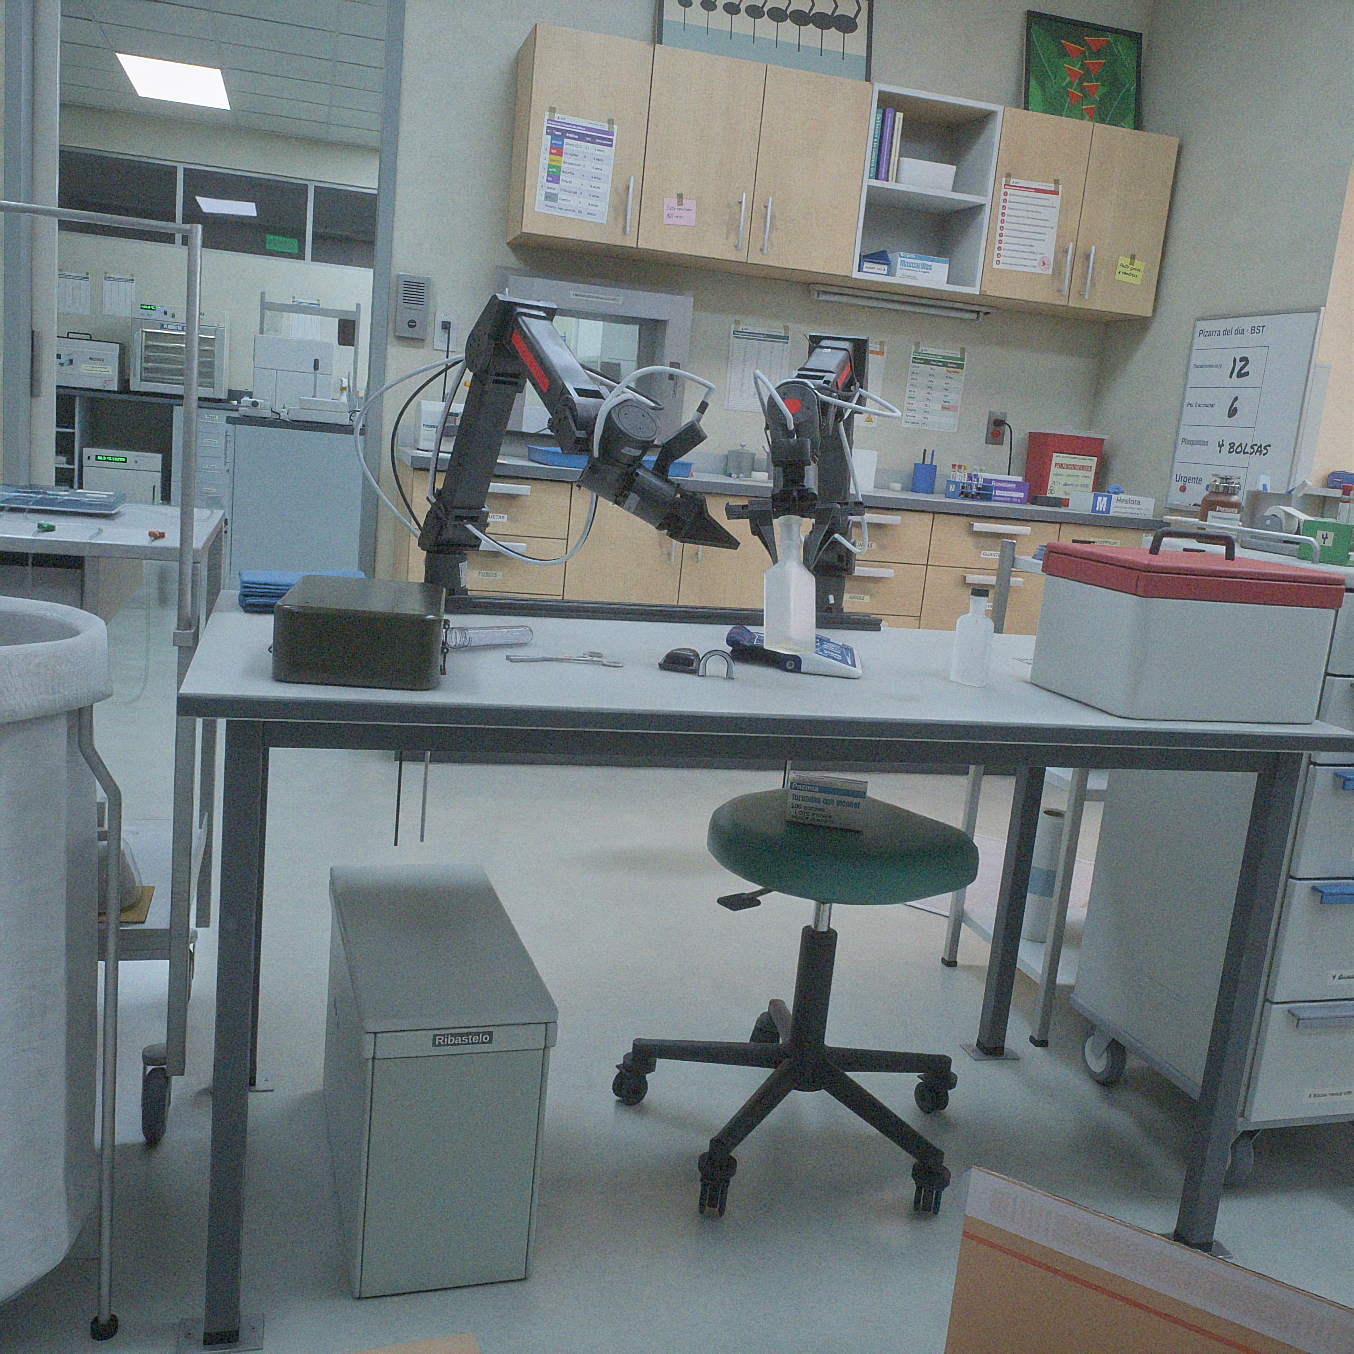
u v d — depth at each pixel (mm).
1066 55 4531
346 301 9893
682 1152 1960
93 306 9454
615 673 1591
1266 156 4036
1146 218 4421
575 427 1556
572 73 3851
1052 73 4515
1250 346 4047
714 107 3977
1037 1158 2040
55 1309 1507
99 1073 2021
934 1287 1701
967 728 1517
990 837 3714
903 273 4288
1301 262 3874
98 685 1323
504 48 4090
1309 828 1839
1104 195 4365
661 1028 2356
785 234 4111
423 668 1384
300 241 19104
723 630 2018
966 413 4738
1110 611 1641
